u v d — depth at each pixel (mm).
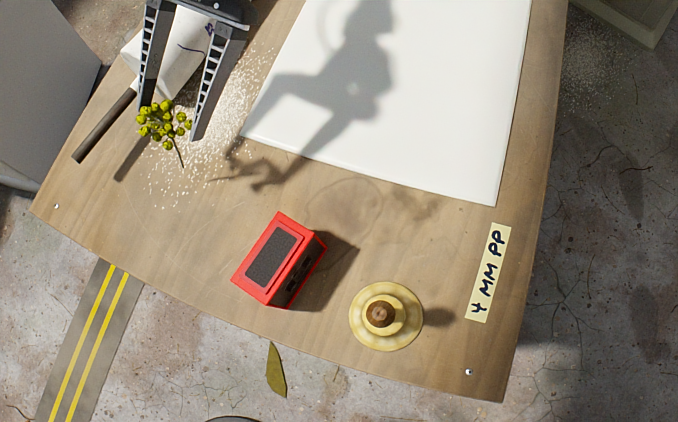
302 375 978
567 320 1082
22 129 1079
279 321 448
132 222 504
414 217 536
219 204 532
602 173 1358
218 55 456
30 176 1086
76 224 491
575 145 1420
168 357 964
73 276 1064
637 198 1302
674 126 1455
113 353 940
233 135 593
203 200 533
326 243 511
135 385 895
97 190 525
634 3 1613
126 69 647
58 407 795
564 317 1088
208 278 472
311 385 962
